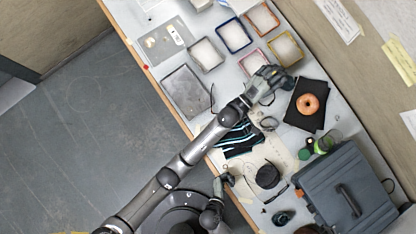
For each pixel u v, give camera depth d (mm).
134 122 2487
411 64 971
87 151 2473
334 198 1372
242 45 1599
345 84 1505
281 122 1566
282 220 1421
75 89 2521
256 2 1127
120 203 2431
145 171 2451
